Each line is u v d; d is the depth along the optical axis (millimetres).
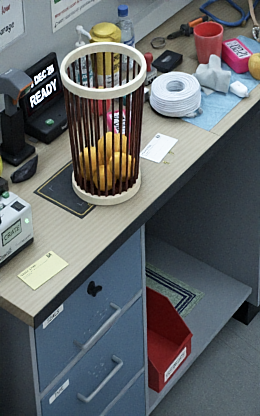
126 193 2894
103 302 2887
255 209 3626
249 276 3766
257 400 3588
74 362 2840
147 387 3230
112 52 2922
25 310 2568
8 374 2770
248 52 3433
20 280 2658
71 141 2885
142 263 3014
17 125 3050
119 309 2897
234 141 3577
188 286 3793
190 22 3665
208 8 3803
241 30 3660
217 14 3763
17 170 2991
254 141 3515
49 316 2682
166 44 3599
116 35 3294
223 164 3652
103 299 2883
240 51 3440
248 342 3814
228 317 3672
